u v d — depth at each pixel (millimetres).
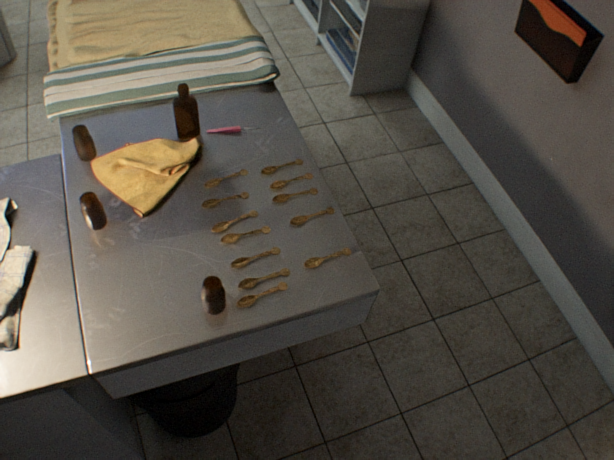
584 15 1643
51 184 1125
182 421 1447
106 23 1494
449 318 2071
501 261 2272
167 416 1391
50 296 962
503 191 2344
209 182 1172
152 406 1272
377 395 1848
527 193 2196
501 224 2402
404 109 2827
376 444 1741
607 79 1634
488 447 1767
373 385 1870
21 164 1151
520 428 1819
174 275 1023
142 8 1571
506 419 1836
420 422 1802
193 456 1650
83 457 1342
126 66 1335
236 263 1053
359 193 2419
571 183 1931
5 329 887
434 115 2720
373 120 2741
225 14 1589
